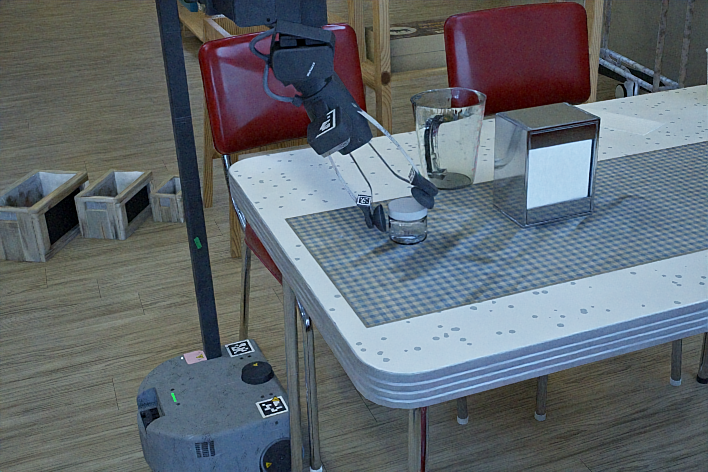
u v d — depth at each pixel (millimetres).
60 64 5578
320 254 1193
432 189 1177
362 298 1075
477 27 2162
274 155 1574
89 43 6131
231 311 2568
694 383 2143
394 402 941
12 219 3069
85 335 2478
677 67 4213
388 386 934
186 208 1879
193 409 1866
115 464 1957
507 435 1992
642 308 1026
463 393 956
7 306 2655
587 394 2121
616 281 1089
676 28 4168
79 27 6689
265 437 1838
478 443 1970
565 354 989
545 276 1107
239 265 2843
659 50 3473
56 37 6376
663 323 1025
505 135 1233
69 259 2938
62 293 2717
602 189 1361
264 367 1975
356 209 1330
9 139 4182
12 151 4014
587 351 998
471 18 2157
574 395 2120
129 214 3114
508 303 1051
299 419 1738
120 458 1975
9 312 2620
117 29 6551
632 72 4537
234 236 2872
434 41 3057
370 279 1120
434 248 1195
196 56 5619
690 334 1049
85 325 2530
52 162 3850
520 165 1209
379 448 1969
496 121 1250
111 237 3070
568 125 1195
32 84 5137
